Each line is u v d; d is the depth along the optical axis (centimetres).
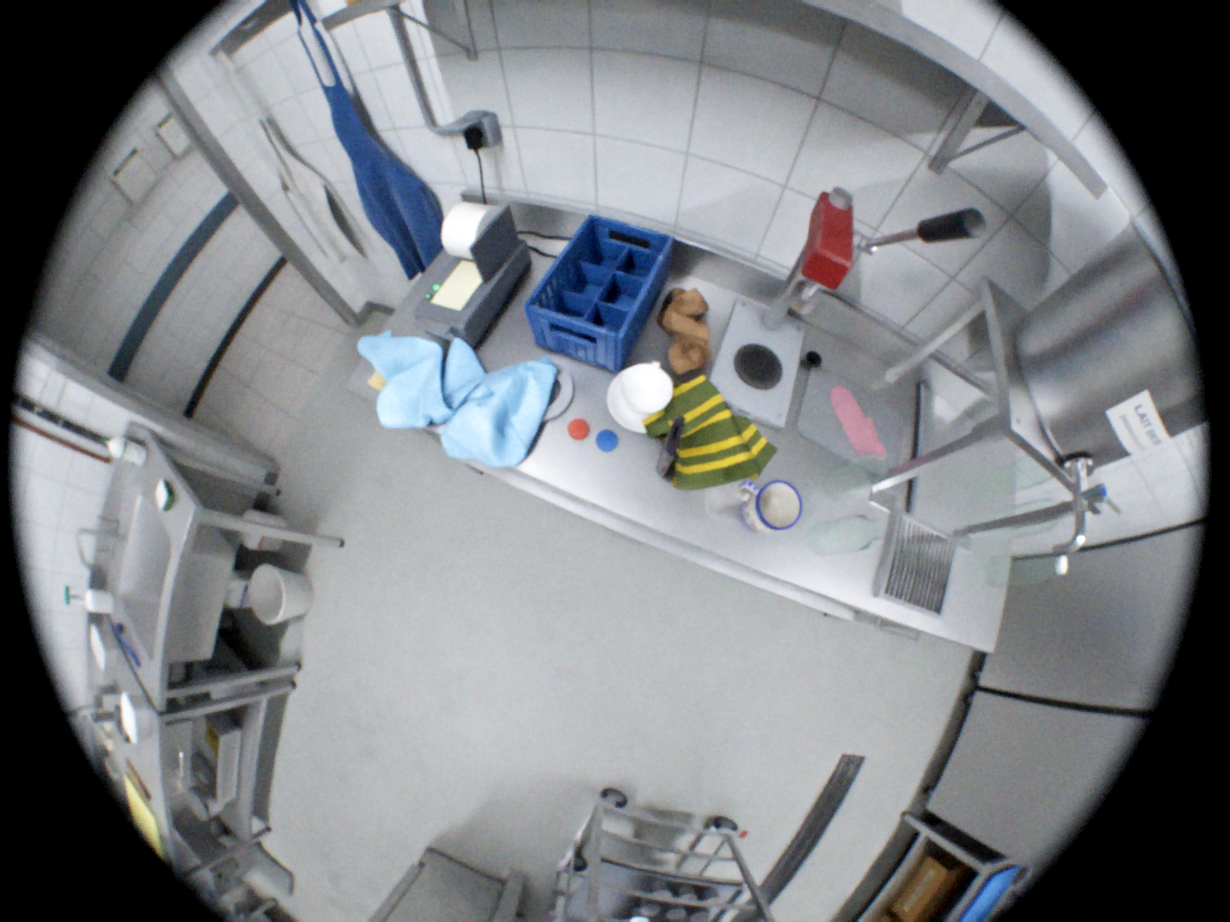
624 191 72.6
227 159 65.8
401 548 155.0
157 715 47.7
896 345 71.8
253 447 169.7
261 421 174.4
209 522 77.8
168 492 68.3
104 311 78.2
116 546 63.5
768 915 54.3
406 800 119.3
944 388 73.2
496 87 52.8
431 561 153.6
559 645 144.3
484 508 160.2
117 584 59.2
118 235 66.7
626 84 47.1
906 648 138.0
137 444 69.9
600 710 136.3
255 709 106.1
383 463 166.2
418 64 47.3
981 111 21.2
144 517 72.1
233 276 172.9
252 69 38.1
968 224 18.9
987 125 22.6
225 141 59.8
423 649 142.6
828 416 74.3
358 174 80.2
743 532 68.2
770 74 36.3
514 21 37.1
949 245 45.9
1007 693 121.9
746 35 31.3
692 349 74.0
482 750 129.9
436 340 80.6
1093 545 75.9
